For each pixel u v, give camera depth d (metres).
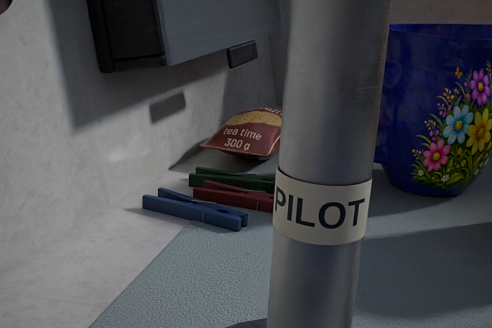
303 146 0.181
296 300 0.197
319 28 0.168
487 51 0.393
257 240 0.357
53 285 0.296
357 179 0.184
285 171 0.189
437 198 0.441
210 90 0.549
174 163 0.482
